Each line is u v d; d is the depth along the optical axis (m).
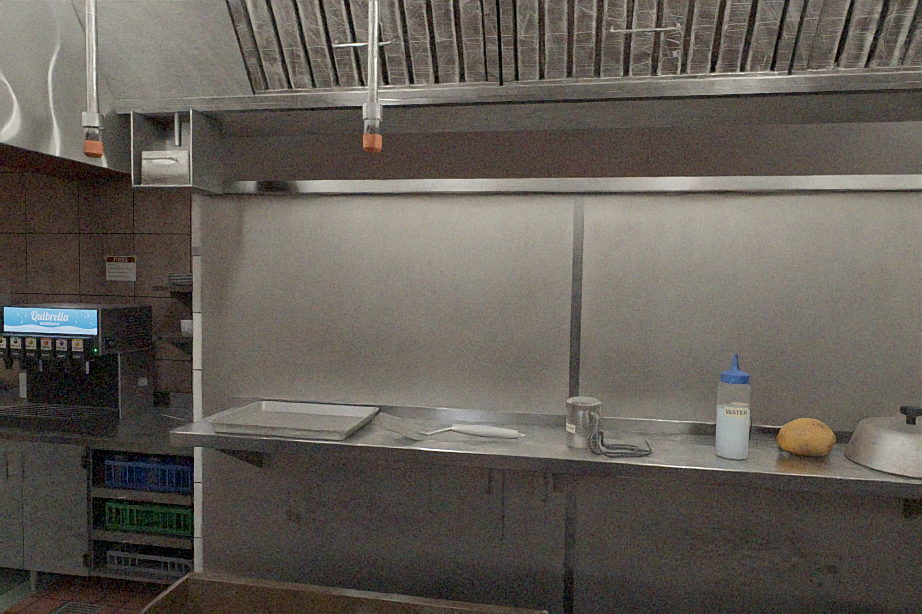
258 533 1.636
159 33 1.186
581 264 1.453
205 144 1.295
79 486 3.236
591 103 1.164
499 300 1.493
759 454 1.267
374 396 1.561
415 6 1.085
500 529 1.521
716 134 1.323
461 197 1.497
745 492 1.415
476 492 1.527
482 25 1.095
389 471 1.564
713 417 1.420
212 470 1.651
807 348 1.377
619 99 1.148
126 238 3.961
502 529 1.520
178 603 1.482
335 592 1.456
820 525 1.391
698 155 1.349
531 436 1.377
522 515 1.509
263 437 1.328
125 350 3.593
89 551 3.260
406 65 1.160
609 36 1.067
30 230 4.083
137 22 1.179
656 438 1.380
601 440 1.269
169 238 3.908
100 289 4.013
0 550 3.343
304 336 1.586
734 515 1.422
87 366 3.340
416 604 1.414
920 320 1.335
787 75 1.076
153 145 1.336
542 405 1.487
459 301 1.510
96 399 3.585
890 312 1.344
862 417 1.364
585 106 1.185
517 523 1.512
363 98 1.193
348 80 1.187
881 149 1.283
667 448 1.299
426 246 1.518
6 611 3.186
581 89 1.119
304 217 1.570
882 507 1.366
